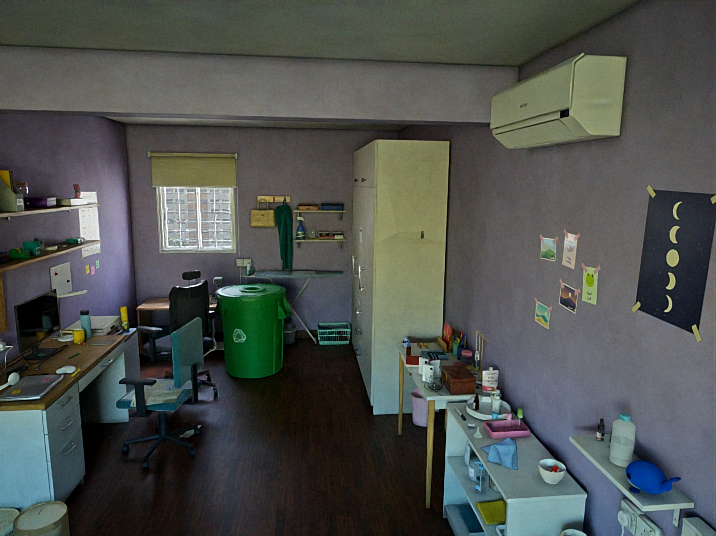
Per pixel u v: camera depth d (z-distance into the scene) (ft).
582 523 6.888
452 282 13.232
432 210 13.473
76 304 14.856
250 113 8.631
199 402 14.920
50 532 8.819
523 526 6.783
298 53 8.311
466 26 6.778
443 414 14.061
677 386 5.265
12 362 11.212
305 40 7.543
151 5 6.111
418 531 9.506
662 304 5.471
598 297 6.666
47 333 11.923
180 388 12.170
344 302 21.203
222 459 11.882
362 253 15.998
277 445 12.543
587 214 6.908
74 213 14.778
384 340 13.928
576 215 7.186
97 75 8.248
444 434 13.194
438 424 13.737
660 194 5.487
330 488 10.808
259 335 16.525
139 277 20.026
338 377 16.960
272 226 19.973
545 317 8.131
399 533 9.446
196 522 9.682
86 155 15.630
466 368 10.278
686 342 5.136
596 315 6.715
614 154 6.297
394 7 6.078
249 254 20.392
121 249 18.556
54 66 8.151
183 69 8.388
